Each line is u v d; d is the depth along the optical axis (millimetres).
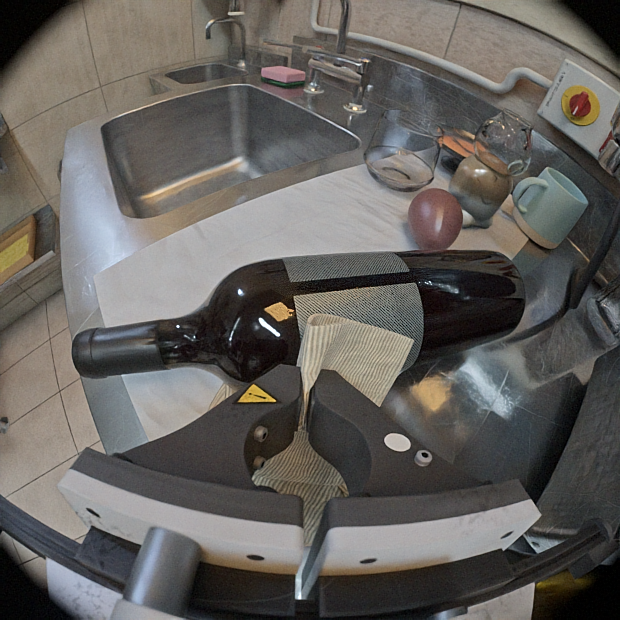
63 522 605
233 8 259
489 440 179
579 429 156
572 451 144
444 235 235
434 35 351
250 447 69
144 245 244
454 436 180
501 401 198
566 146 298
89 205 271
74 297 204
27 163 636
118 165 511
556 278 295
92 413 157
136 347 131
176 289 220
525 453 173
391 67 453
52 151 691
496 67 311
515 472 165
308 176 328
